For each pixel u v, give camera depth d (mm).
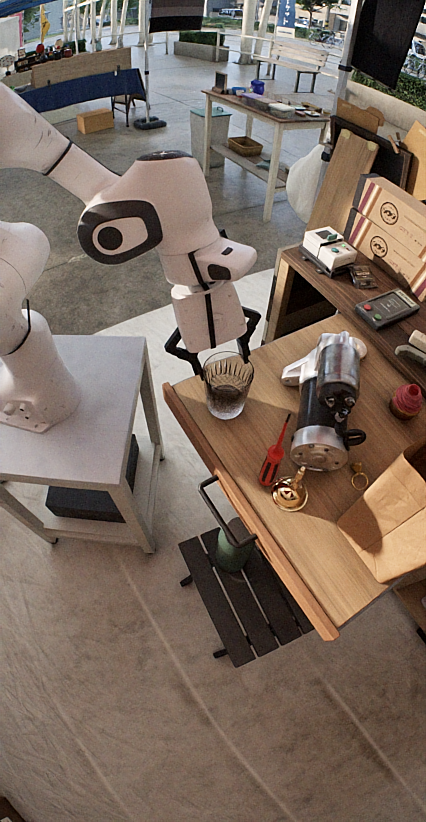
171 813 780
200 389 740
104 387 855
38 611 1119
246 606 803
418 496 405
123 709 977
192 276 506
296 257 951
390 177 1247
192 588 1216
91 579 1202
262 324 1874
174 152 421
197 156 2801
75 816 720
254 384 754
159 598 1189
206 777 868
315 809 800
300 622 788
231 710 1002
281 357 795
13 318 545
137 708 983
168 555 1271
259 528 601
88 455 764
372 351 824
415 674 1066
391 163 1193
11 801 696
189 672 1061
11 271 521
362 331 840
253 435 694
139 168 411
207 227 480
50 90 2673
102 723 941
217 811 796
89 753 873
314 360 691
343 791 837
